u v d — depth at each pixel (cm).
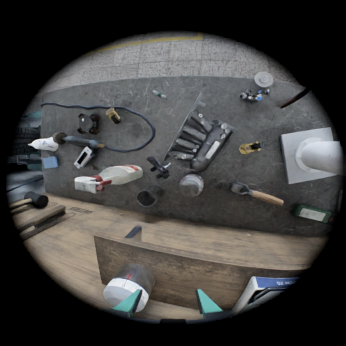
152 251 20.5
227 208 52.8
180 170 53.4
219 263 18.7
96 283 25.4
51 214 42.1
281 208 48.6
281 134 43.6
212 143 41.9
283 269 17.0
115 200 62.4
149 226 49.8
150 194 57.7
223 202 52.6
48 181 69.4
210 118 47.3
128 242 21.5
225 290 19.6
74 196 67.3
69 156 62.8
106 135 56.5
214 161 50.1
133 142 54.8
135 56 127.0
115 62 132.2
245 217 52.1
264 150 45.9
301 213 44.5
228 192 51.4
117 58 130.8
